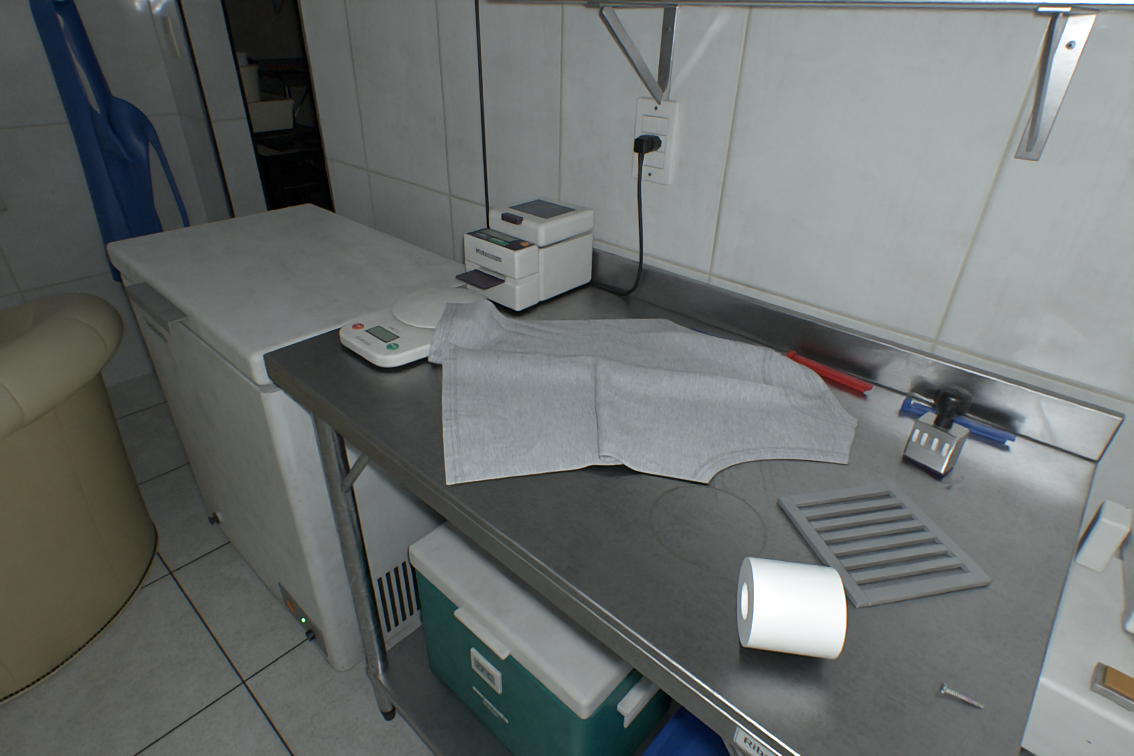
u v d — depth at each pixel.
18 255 2.083
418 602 1.398
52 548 1.306
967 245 0.718
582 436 0.706
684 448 0.692
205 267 1.199
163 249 1.281
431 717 1.146
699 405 0.768
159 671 1.397
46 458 1.246
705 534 0.582
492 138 1.193
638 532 0.582
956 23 0.652
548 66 1.038
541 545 0.566
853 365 0.837
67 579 1.356
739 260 0.926
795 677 0.458
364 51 1.371
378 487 1.179
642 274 1.028
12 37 1.887
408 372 0.829
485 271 1.011
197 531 1.769
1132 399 0.666
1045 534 0.590
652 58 0.904
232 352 0.950
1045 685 0.518
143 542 1.617
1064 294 0.673
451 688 1.185
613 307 1.023
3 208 1.951
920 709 0.438
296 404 0.982
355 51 1.394
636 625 0.494
